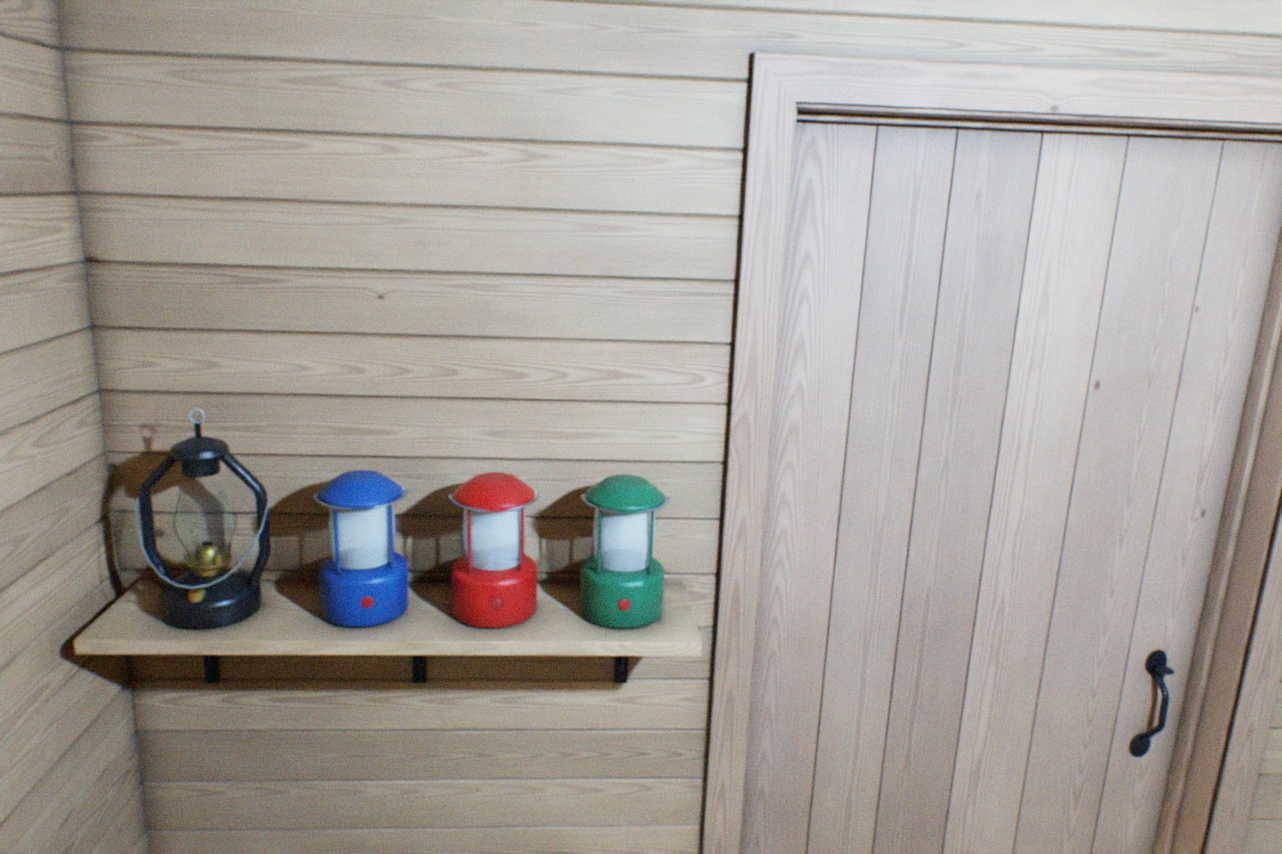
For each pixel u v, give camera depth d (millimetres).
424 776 1571
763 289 1383
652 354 1413
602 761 1585
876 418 1565
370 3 1267
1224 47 1351
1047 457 1602
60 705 1287
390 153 1317
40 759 1240
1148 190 1496
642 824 1621
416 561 1473
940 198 1479
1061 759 1757
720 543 1497
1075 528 1639
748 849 1765
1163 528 1649
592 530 1478
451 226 1347
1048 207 1493
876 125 1445
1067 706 1729
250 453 1414
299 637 1289
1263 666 1600
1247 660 1601
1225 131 1444
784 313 1510
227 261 1340
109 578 1422
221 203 1320
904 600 1653
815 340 1525
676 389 1429
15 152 1158
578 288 1381
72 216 1292
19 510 1181
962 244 1500
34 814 1228
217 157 1304
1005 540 1636
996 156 1468
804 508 1598
